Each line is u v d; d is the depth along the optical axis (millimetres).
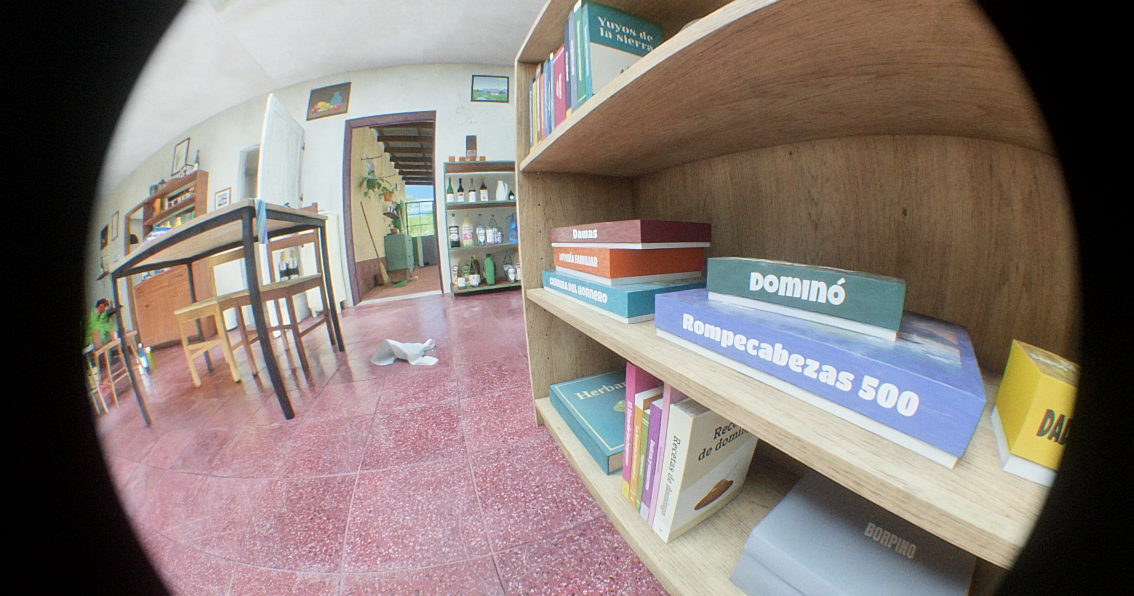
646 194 724
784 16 103
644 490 379
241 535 213
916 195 201
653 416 343
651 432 350
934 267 196
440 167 2719
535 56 542
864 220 284
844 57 118
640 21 345
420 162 6213
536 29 434
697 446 298
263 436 550
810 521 218
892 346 140
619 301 405
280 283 937
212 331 1551
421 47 1992
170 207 900
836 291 187
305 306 2173
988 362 118
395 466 585
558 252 634
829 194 325
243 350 1243
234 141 1405
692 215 598
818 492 254
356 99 2086
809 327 197
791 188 382
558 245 612
